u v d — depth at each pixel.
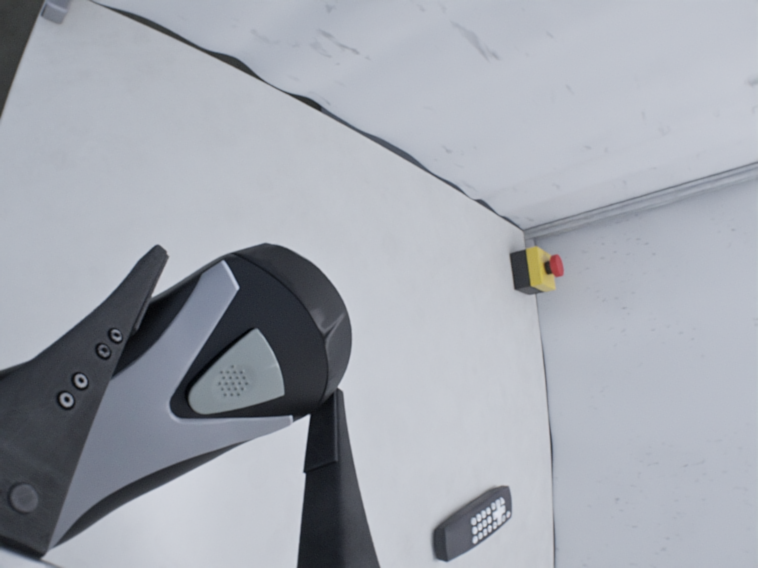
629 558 0.649
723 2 0.337
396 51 0.435
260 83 0.452
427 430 0.529
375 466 0.453
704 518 0.585
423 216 0.624
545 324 0.850
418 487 0.495
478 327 0.671
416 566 0.463
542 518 0.720
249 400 0.116
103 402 0.099
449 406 0.573
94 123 0.312
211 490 0.321
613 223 0.799
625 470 0.693
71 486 0.095
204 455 0.117
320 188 0.485
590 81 0.471
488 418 0.640
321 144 0.501
